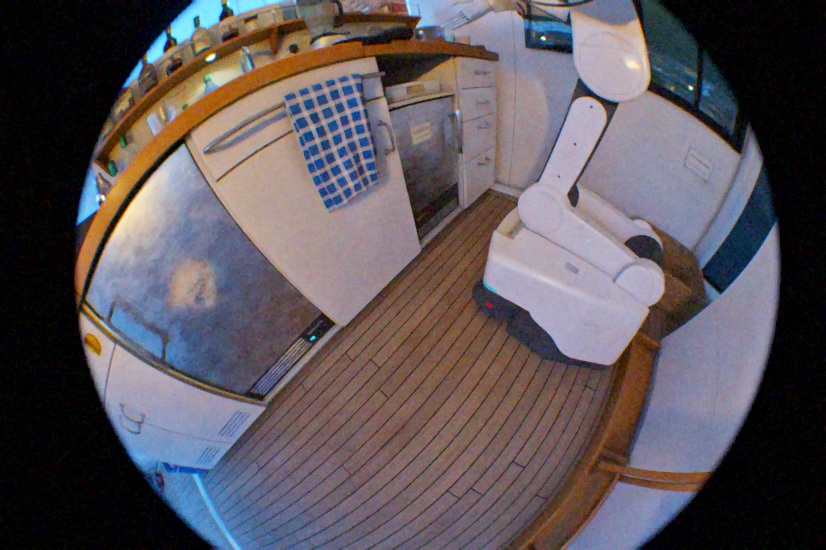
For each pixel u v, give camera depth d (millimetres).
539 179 475
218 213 286
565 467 364
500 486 381
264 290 456
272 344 531
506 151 1207
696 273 470
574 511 215
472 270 955
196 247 262
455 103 689
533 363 642
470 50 517
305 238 483
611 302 366
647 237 361
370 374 706
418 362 718
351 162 425
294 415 596
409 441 533
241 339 428
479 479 413
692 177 374
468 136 826
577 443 408
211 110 154
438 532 281
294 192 403
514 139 1104
